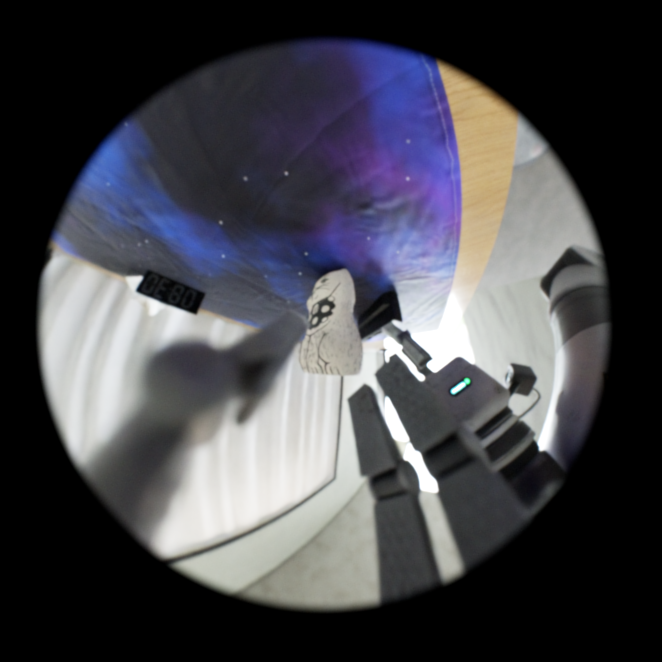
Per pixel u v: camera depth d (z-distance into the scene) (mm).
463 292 178
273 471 406
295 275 198
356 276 191
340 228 119
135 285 135
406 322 342
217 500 190
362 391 70
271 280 211
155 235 86
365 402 62
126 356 160
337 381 954
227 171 56
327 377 860
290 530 300
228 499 219
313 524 411
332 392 894
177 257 135
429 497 556
